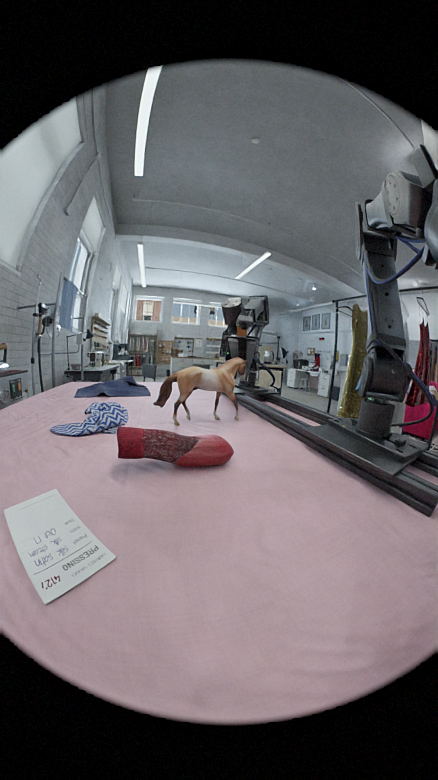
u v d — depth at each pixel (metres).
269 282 7.149
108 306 4.125
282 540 0.141
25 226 0.637
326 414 0.474
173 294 8.418
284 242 4.123
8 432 0.230
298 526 0.158
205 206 2.912
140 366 8.197
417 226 0.070
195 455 0.250
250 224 3.520
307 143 1.083
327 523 0.157
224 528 0.156
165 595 0.082
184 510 0.176
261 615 0.071
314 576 0.099
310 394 6.296
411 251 2.651
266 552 0.129
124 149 1.101
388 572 0.081
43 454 0.210
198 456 0.251
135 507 0.167
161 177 1.943
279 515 0.175
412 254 2.736
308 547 0.130
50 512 0.119
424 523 0.116
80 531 0.114
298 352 10.865
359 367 1.663
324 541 0.134
